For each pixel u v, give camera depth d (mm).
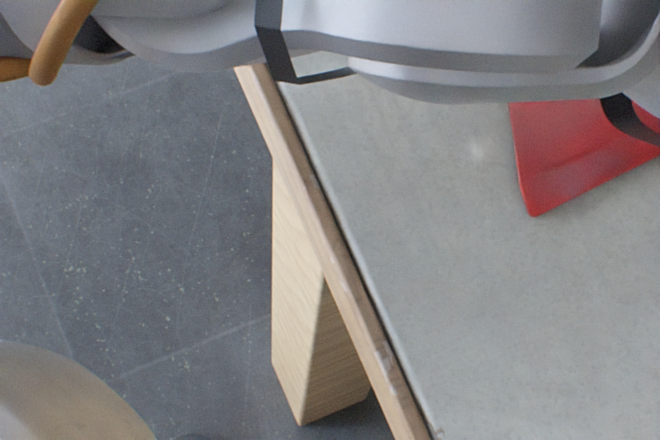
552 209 442
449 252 435
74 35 285
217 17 283
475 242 436
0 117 1287
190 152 1299
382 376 425
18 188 1274
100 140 1292
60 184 1279
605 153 444
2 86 1294
